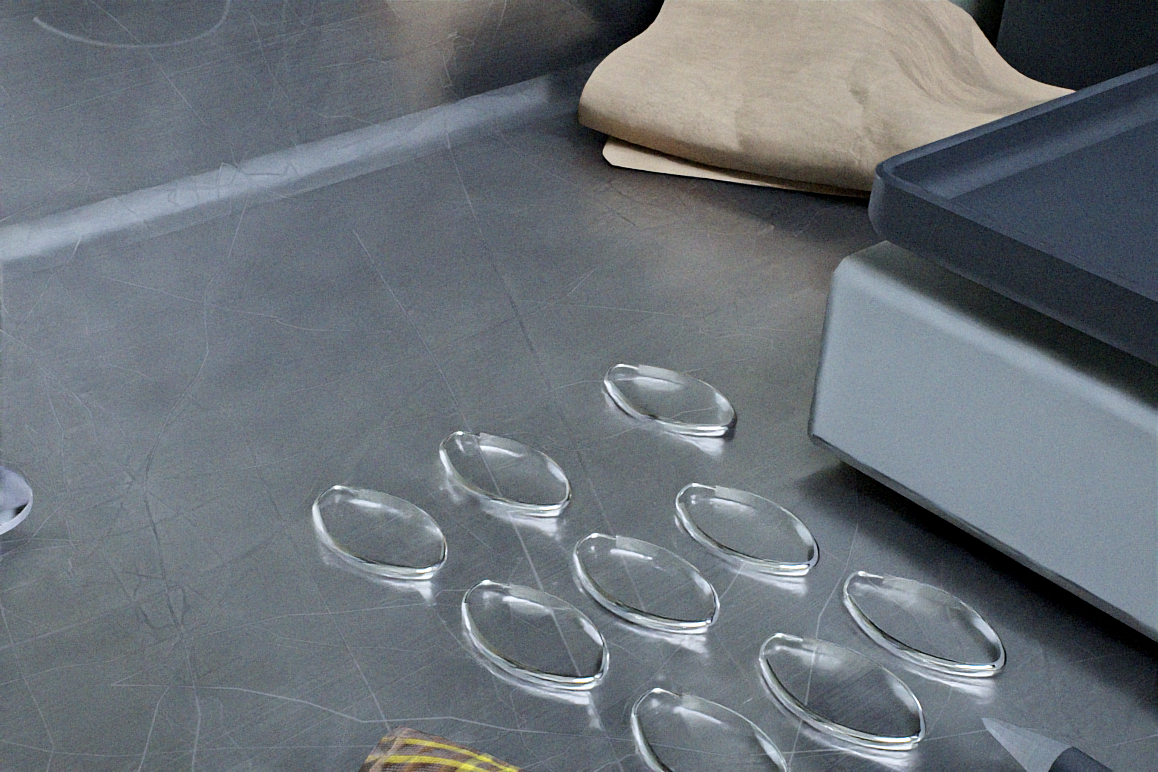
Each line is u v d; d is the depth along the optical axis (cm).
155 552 35.8
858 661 34.1
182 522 36.7
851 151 49.8
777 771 31.6
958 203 37.0
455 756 29.2
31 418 39.6
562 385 42.2
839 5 52.6
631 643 34.3
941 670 34.1
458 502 37.9
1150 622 34.3
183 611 34.3
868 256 37.4
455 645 34.0
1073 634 35.5
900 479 37.9
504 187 51.1
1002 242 33.8
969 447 36.2
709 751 32.0
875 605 35.8
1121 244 35.8
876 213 35.8
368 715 32.2
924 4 57.5
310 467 38.7
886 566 36.9
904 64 51.6
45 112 44.6
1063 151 39.4
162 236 47.2
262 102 48.9
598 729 32.3
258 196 49.3
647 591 35.7
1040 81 73.2
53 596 34.5
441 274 46.4
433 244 47.8
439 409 40.9
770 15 53.3
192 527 36.6
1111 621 35.9
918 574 36.8
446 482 38.5
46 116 44.7
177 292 44.8
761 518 38.1
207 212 48.3
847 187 51.3
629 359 43.4
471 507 37.8
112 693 32.3
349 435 39.8
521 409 41.2
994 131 37.9
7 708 31.9
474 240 48.2
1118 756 32.6
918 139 48.9
